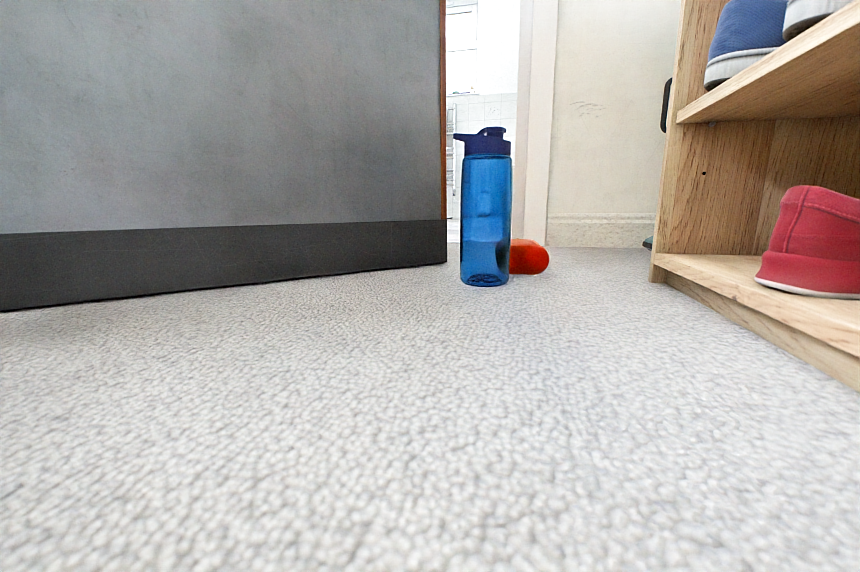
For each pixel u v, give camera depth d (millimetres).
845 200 262
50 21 395
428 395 229
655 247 545
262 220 549
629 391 232
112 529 133
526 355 289
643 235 1007
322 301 460
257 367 270
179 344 317
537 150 1026
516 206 1186
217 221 517
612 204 1022
